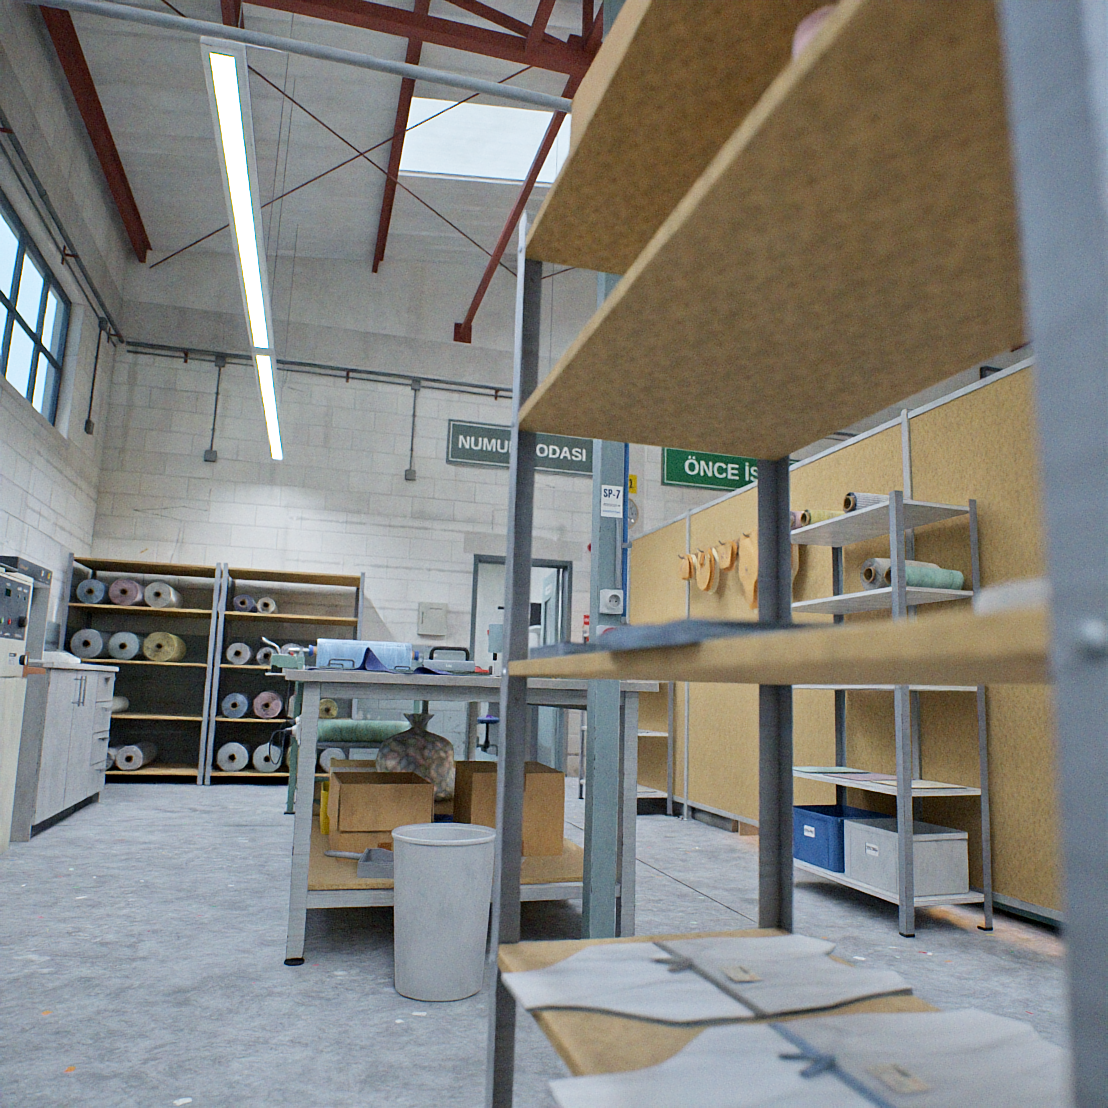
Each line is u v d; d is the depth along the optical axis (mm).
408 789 2976
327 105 5948
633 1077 690
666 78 847
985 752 3094
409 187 7091
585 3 4649
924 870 3016
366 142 6414
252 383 7775
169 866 3650
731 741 5057
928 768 3427
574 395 1033
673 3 751
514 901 1088
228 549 7510
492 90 1845
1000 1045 765
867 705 3842
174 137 6134
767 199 609
